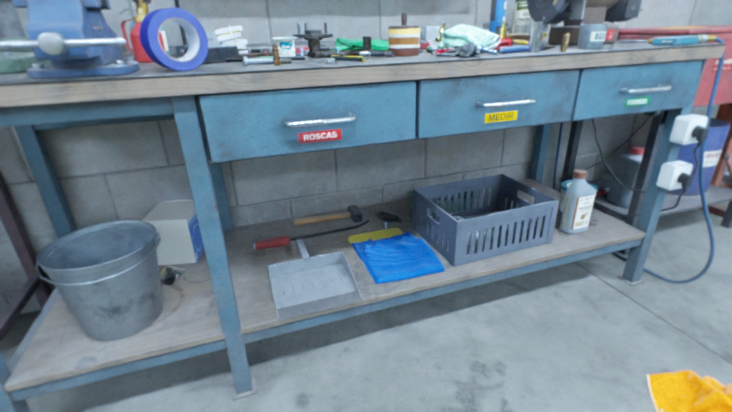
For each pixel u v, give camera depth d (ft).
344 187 5.747
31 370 3.133
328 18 4.819
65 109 2.494
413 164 5.985
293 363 4.106
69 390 3.871
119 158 4.640
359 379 3.902
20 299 4.286
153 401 3.730
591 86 3.698
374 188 5.917
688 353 4.123
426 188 4.966
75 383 3.201
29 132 4.074
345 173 5.669
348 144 3.115
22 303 4.285
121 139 4.574
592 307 4.807
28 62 2.873
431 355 4.163
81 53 2.279
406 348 4.261
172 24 4.321
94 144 4.505
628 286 5.171
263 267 4.393
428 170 6.110
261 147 2.899
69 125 4.186
